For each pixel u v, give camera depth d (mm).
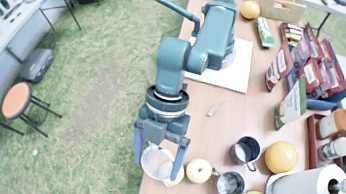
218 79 676
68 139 1345
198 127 602
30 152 1267
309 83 531
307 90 548
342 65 800
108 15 2165
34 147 1306
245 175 513
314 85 506
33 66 1577
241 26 849
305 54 574
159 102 240
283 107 533
